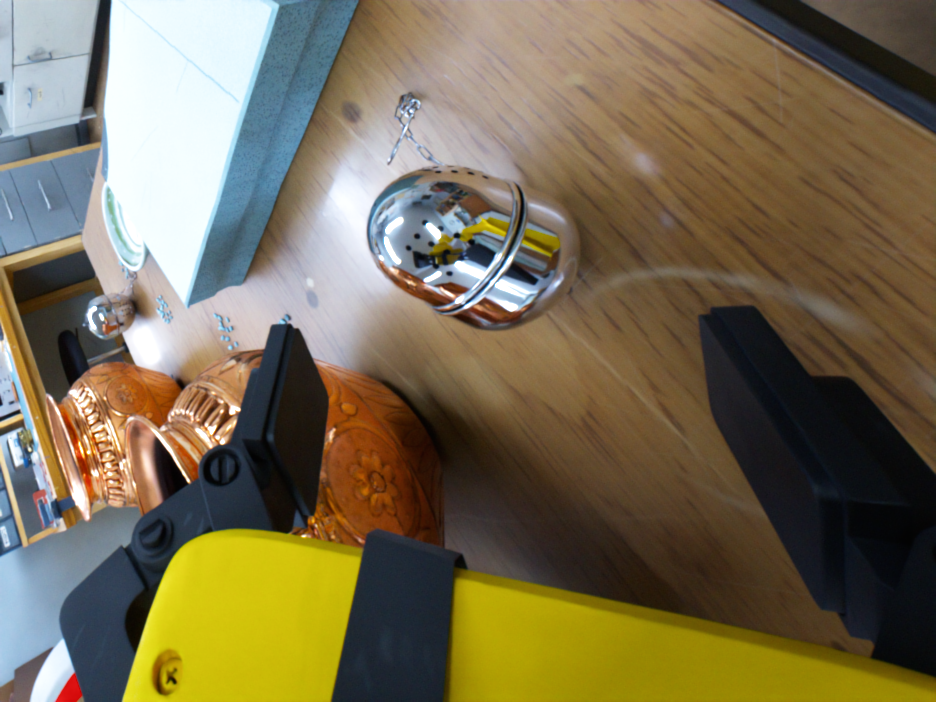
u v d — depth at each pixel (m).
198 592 0.083
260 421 0.119
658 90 0.144
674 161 0.145
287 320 0.327
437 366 0.234
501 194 0.154
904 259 0.114
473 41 0.185
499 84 0.181
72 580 2.088
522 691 0.058
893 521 0.066
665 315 0.155
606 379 0.173
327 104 0.256
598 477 0.183
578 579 0.199
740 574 0.154
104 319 0.566
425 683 0.060
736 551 0.153
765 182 0.130
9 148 2.712
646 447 0.168
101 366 0.507
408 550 0.074
